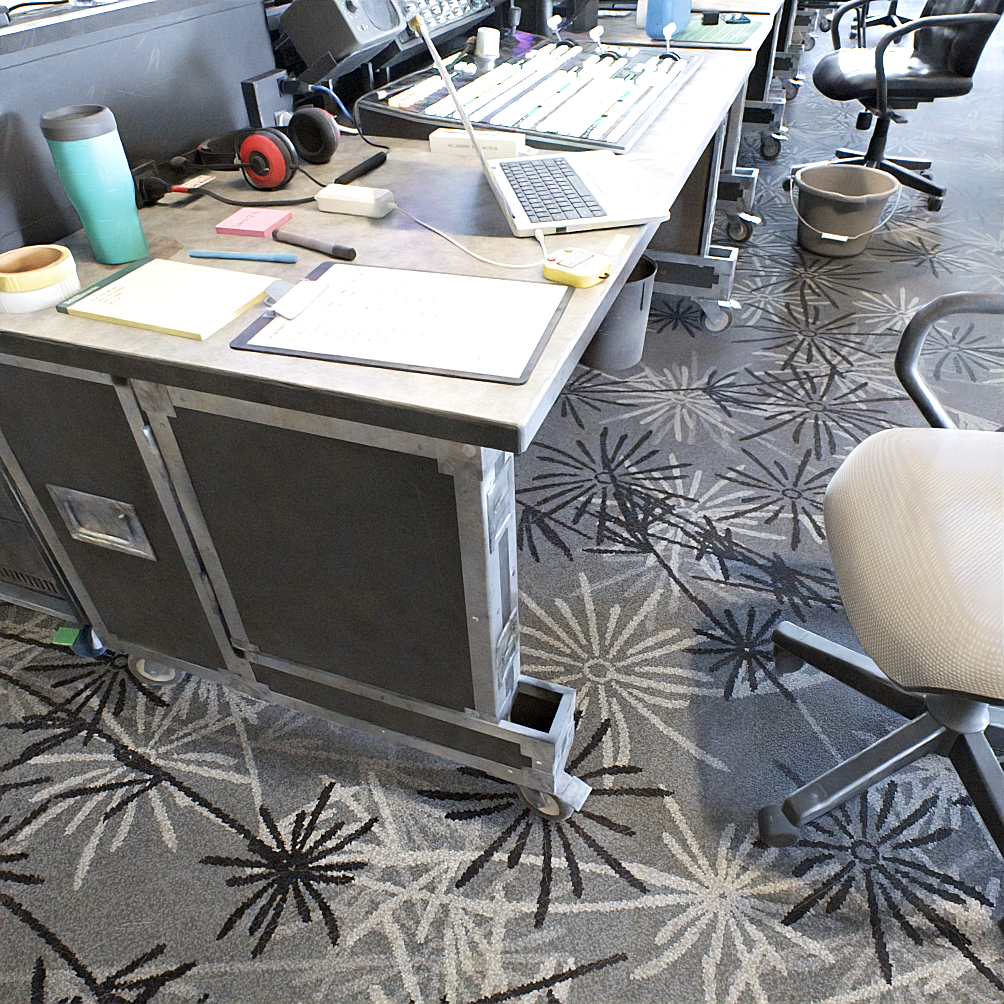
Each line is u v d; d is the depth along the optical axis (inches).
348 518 35.20
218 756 51.44
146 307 35.15
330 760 51.02
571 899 43.87
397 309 34.62
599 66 66.60
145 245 40.39
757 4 99.47
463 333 32.74
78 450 39.30
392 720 44.59
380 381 30.29
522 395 29.26
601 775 49.72
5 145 38.64
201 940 42.65
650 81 63.40
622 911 43.30
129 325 34.42
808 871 44.71
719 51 77.10
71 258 36.75
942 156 144.47
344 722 46.58
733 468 73.72
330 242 41.30
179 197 47.53
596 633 58.71
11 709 54.68
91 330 34.26
